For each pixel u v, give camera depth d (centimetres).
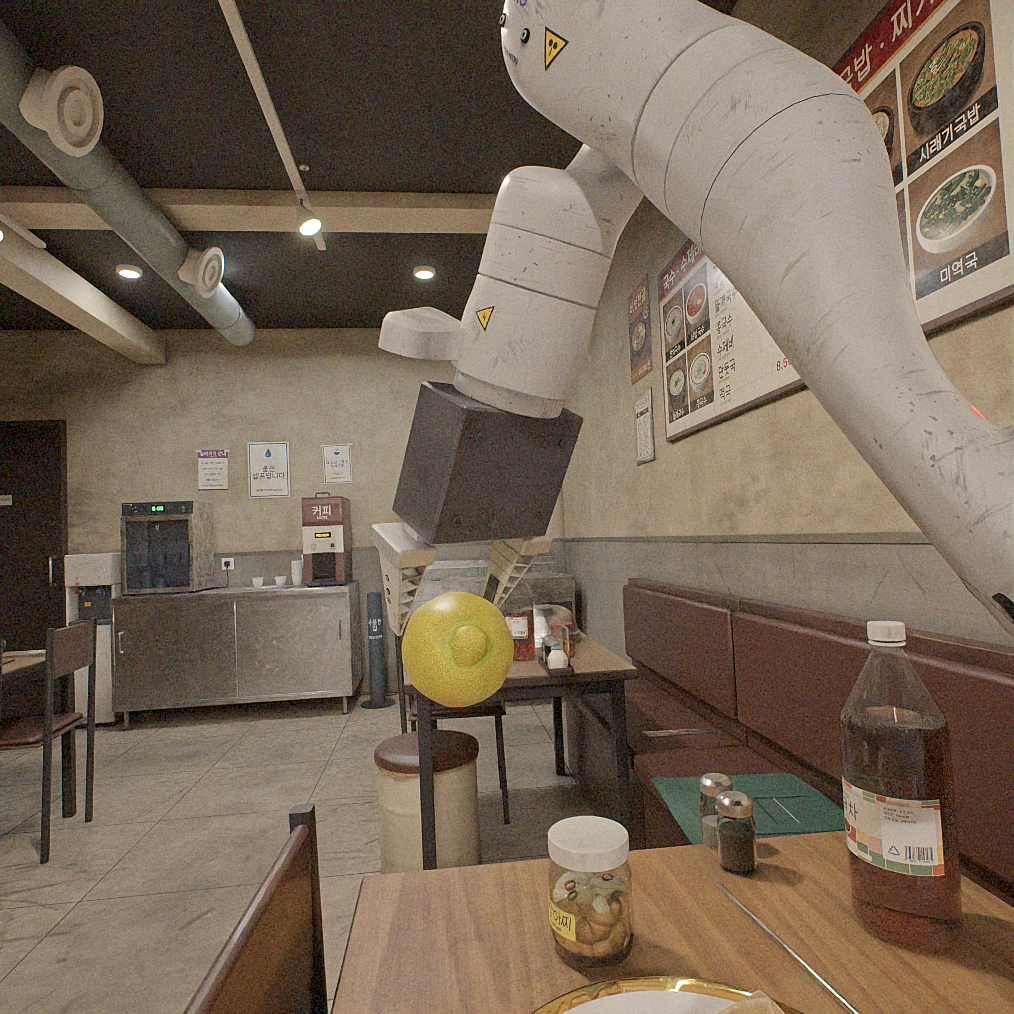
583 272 32.8
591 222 31.8
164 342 465.3
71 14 192.8
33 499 453.2
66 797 274.2
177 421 466.7
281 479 472.1
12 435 453.7
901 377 16.8
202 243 340.2
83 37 201.6
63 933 189.8
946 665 115.1
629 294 314.5
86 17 194.1
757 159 20.8
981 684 107.5
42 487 454.2
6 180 275.9
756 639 183.1
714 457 226.9
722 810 75.9
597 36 26.4
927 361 17.6
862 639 140.3
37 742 236.8
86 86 200.4
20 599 449.3
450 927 67.1
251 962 46.5
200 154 263.7
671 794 162.0
